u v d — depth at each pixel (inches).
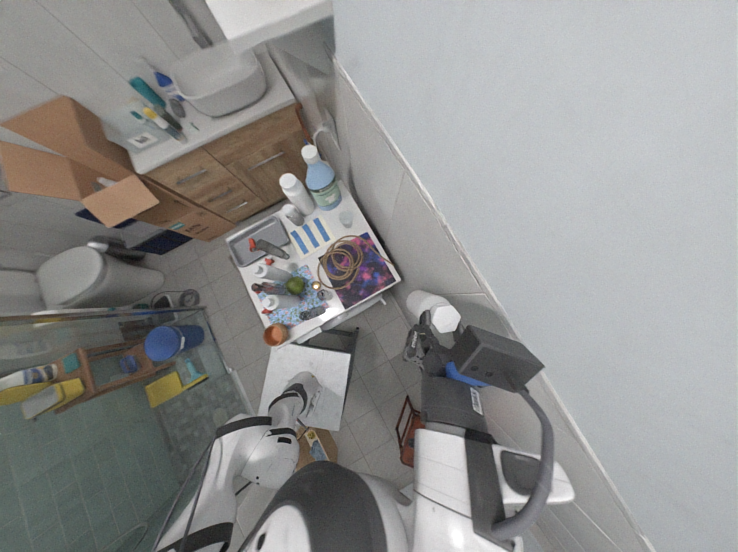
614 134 3.91
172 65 32.34
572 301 6.68
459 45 5.75
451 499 4.78
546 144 5.08
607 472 9.39
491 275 10.22
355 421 53.24
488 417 25.70
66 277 40.94
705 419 4.83
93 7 24.45
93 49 27.15
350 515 3.87
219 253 60.46
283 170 49.55
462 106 6.73
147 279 54.08
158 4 26.63
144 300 58.13
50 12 23.34
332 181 21.73
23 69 25.72
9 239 42.19
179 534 10.75
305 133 39.03
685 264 3.90
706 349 4.22
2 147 29.05
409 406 49.53
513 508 4.79
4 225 39.57
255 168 44.79
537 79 4.56
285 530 3.63
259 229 26.34
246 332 56.80
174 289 58.67
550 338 8.53
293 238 26.33
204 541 10.83
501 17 4.55
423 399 7.71
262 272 19.25
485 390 20.92
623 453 7.87
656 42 3.00
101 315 34.47
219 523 11.80
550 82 4.38
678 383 5.00
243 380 54.76
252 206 55.48
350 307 25.08
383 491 5.76
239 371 55.13
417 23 6.59
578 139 4.45
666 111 3.23
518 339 10.55
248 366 55.35
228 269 59.66
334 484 4.39
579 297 6.38
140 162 33.05
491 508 4.26
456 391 7.04
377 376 55.06
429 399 7.36
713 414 4.64
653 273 4.42
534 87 4.69
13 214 38.76
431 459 5.68
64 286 40.65
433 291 20.27
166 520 11.09
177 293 58.49
